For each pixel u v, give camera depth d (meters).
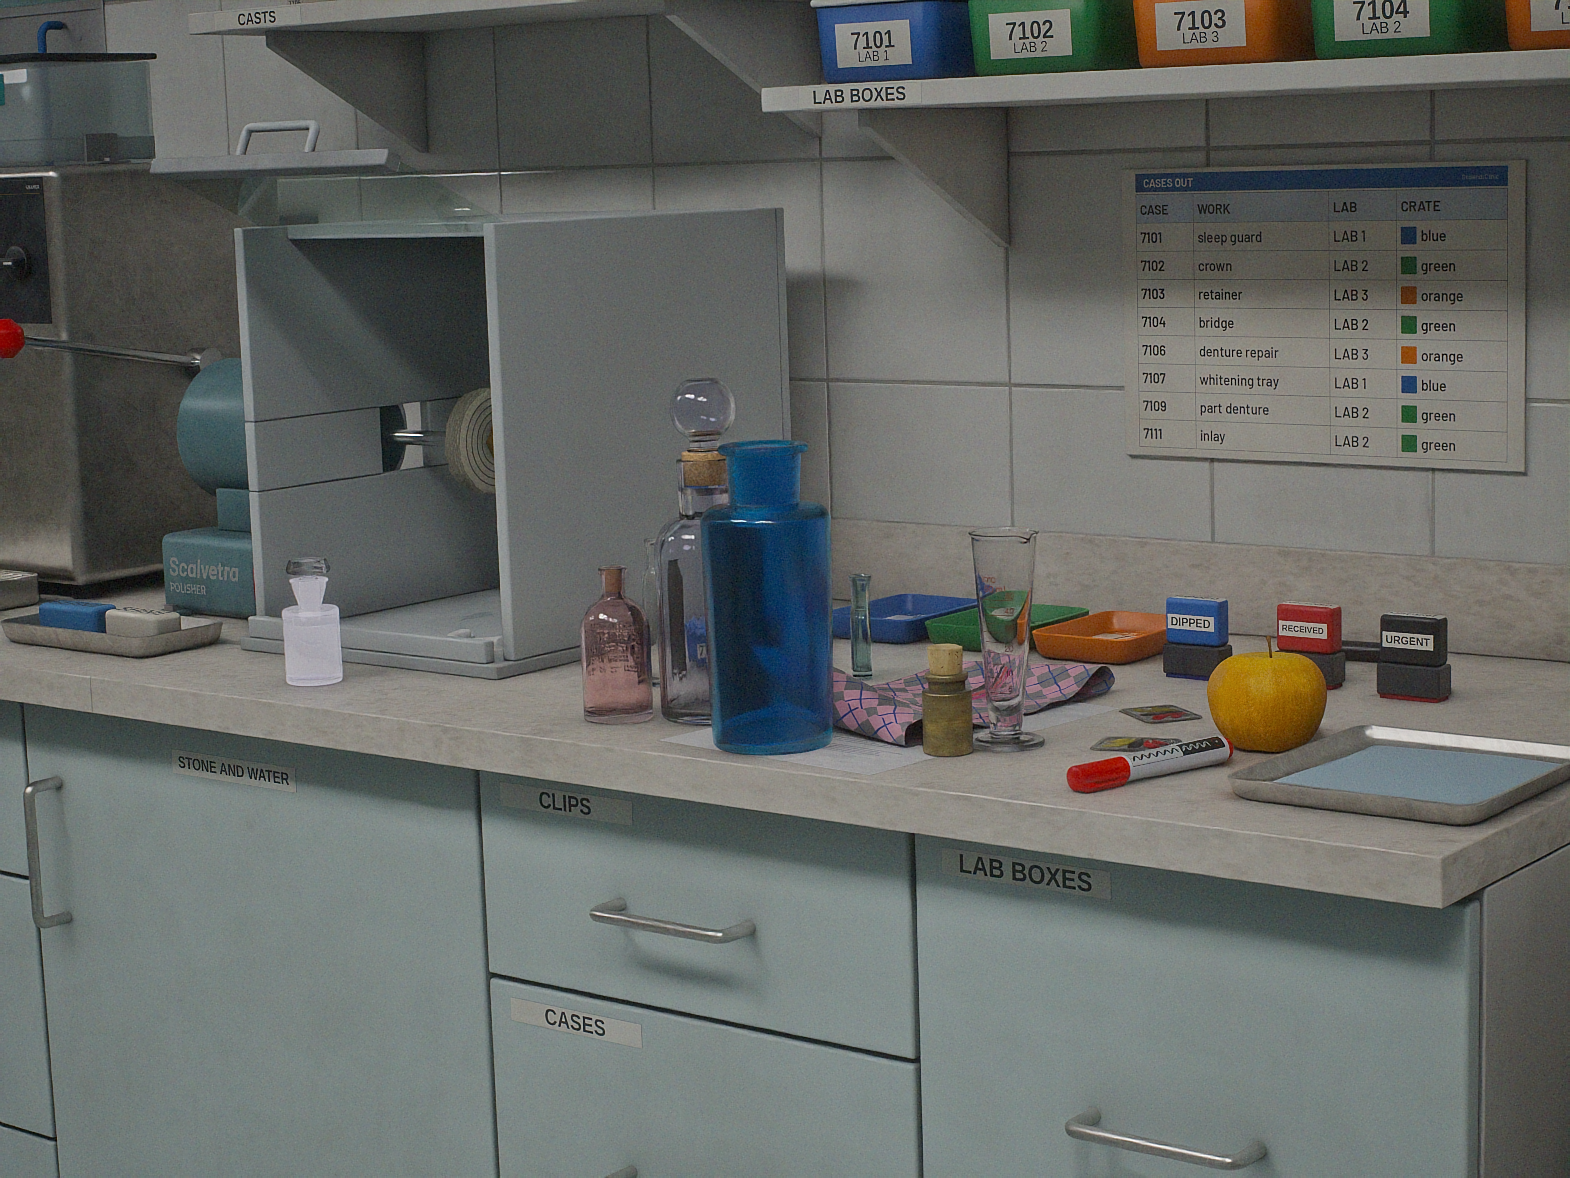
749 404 2.504
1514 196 2.183
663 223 2.398
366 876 2.239
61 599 2.796
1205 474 2.392
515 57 2.804
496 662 2.289
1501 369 2.210
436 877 2.190
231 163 2.270
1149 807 1.766
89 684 2.357
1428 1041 1.686
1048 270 2.459
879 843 1.920
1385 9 2.034
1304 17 2.131
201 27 2.732
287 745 2.275
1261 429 2.346
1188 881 1.774
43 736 2.471
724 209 2.502
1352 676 2.174
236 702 2.245
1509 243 2.191
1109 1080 1.831
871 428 2.599
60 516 2.767
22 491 2.799
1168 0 2.140
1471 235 2.210
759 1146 2.024
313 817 2.268
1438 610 2.260
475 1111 2.199
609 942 2.087
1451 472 2.254
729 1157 2.043
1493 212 2.196
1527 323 2.197
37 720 2.473
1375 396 2.279
